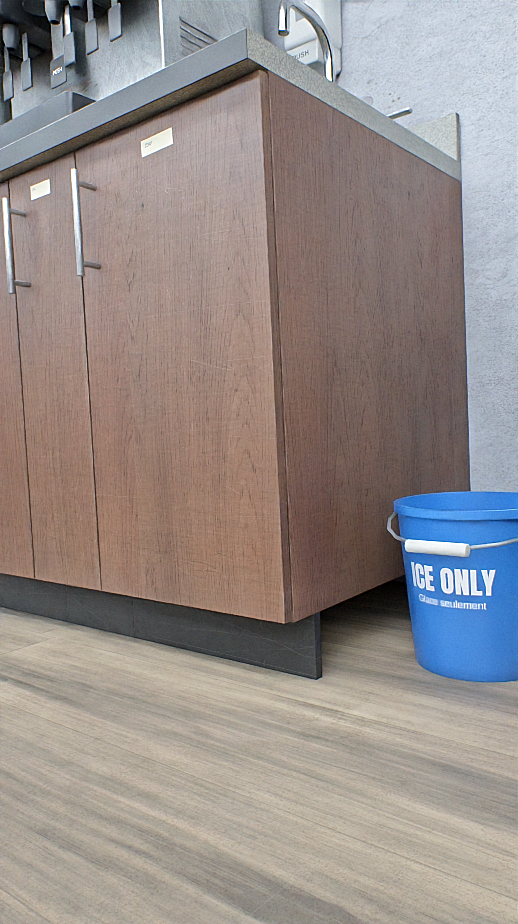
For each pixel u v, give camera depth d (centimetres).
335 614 138.6
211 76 96.6
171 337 108.0
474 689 98.4
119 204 113.0
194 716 93.7
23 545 137.2
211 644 117.4
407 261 127.4
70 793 75.5
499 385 145.1
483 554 98.0
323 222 105.9
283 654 108.0
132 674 110.6
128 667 113.9
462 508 120.1
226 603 105.1
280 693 100.2
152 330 110.5
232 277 99.7
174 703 98.4
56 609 143.9
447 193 141.0
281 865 61.7
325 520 106.3
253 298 97.7
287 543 99.1
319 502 105.0
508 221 141.5
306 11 134.7
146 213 109.4
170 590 112.5
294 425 100.1
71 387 124.2
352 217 112.4
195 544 108.2
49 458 129.8
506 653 100.0
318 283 104.8
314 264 104.0
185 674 109.5
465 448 148.2
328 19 155.8
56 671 113.6
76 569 127.3
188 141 102.9
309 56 155.5
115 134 112.3
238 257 98.7
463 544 95.4
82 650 123.6
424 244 132.9
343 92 110.3
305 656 105.4
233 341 100.5
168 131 105.0
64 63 146.5
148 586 115.6
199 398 105.4
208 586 107.2
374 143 118.0
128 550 118.0
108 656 119.8
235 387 100.9
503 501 117.4
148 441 113.0
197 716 93.7
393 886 58.3
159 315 109.3
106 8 143.0
